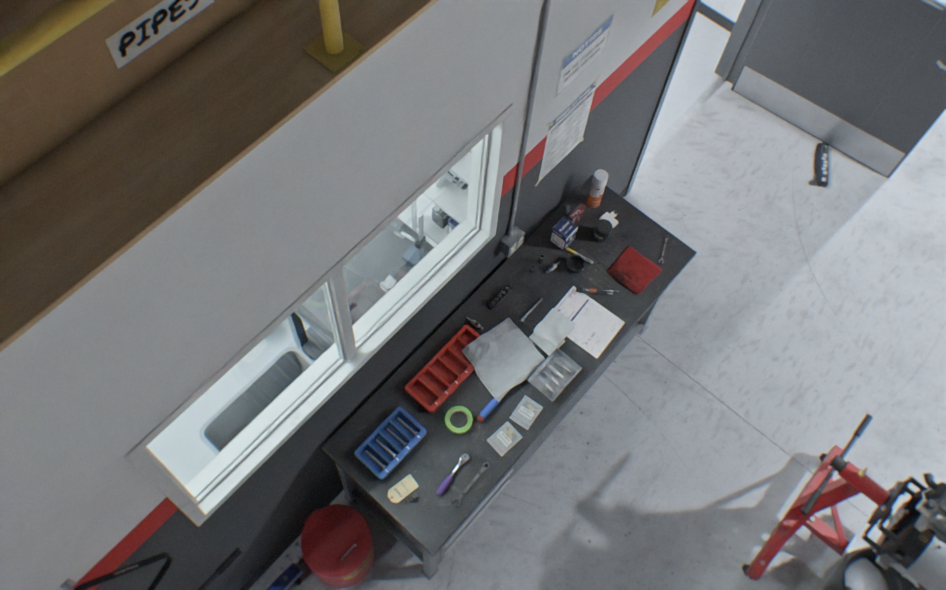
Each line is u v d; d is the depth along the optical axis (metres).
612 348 3.953
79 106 1.889
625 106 4.182
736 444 4.681
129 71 1.939
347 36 2.080
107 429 2.256
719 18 6.038
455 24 2.364
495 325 3.989
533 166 3.653
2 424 1.892
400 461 3.675
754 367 4.892
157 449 4.572
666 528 4.462
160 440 4.595
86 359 1.987
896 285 5.165
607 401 4.772
